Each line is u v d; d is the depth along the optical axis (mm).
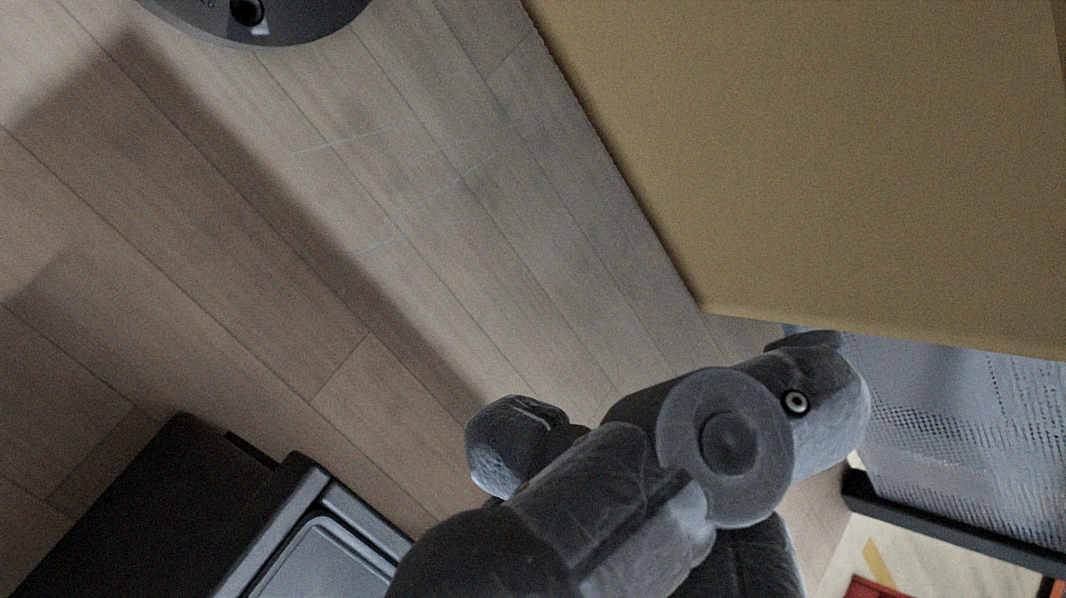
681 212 253
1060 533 519
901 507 619
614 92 228
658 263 464
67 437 264
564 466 81
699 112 213
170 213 279
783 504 594
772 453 83
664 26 197
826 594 2605
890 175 191
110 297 268
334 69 314
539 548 72
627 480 77
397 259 343
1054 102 153
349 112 321
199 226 286
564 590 70
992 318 207
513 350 395
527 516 76
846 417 88
